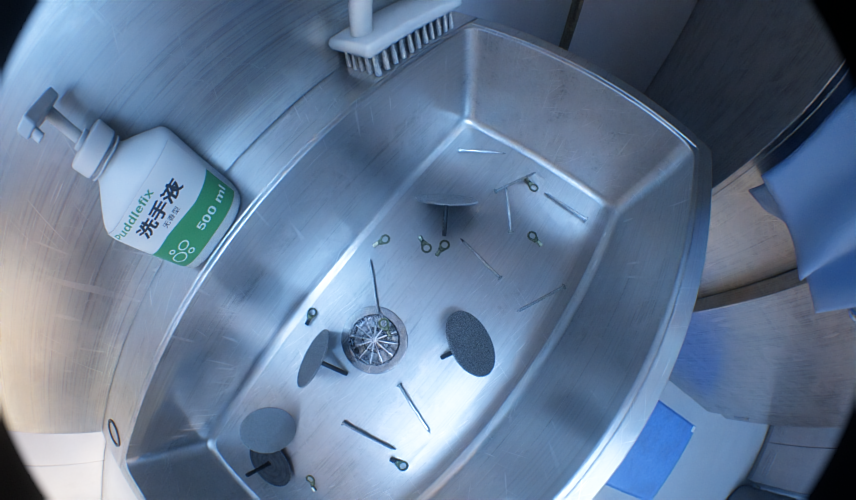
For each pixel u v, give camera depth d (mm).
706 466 535
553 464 136
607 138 268
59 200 60
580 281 316
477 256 333
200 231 155
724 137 240
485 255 337
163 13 70
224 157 193
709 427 626
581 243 332
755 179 173
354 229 341
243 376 286
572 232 338
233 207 178
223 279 193
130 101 89
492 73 306
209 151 176
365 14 174
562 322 299
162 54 90
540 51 236
